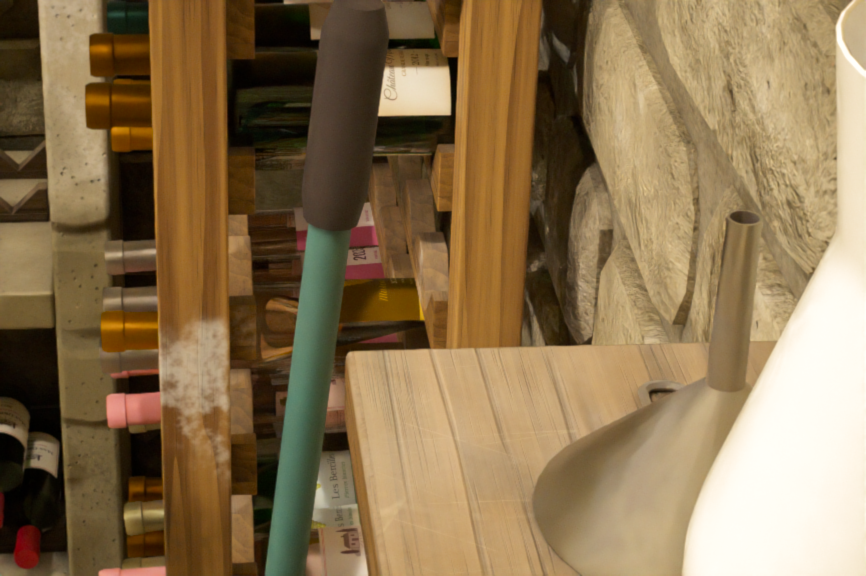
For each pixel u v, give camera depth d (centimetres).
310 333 108.5
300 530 114.0
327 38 101.3
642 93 132.1
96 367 256.5
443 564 63.2
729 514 41.5
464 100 144.7
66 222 247.2
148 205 294.3
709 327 115.9
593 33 146.1
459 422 70.4
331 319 108.3
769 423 40.8
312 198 104.8
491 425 70.3
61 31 236.4
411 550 63.8
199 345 151.1
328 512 205.2
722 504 42.0
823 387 39.3
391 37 158.7
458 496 66.5
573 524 64.0
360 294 170.3
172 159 144.2
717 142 119.3
